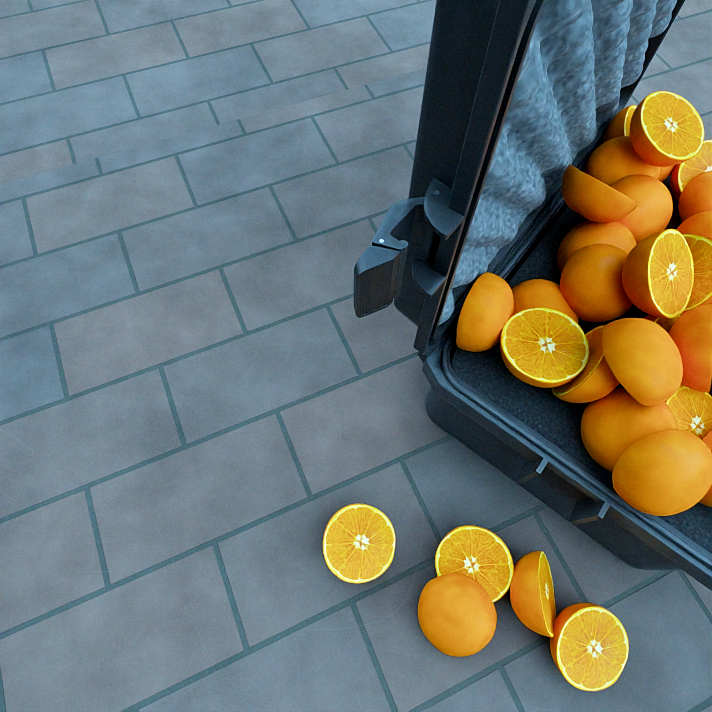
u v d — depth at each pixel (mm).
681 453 343
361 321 603
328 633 464
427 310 351
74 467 519
